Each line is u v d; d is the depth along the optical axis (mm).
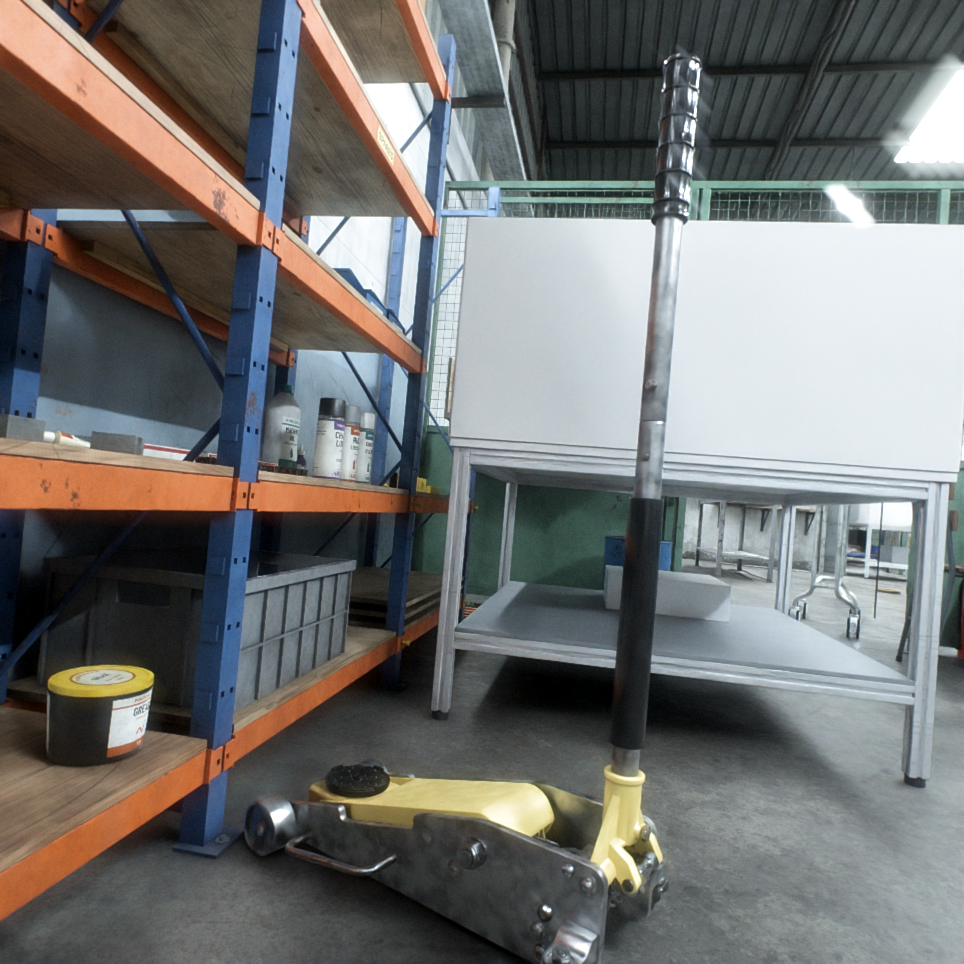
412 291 3317
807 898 992
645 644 790
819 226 1546
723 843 1140
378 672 2048
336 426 1605
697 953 843
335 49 1207
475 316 1666
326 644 1462
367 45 1800
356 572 2600
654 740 1640
